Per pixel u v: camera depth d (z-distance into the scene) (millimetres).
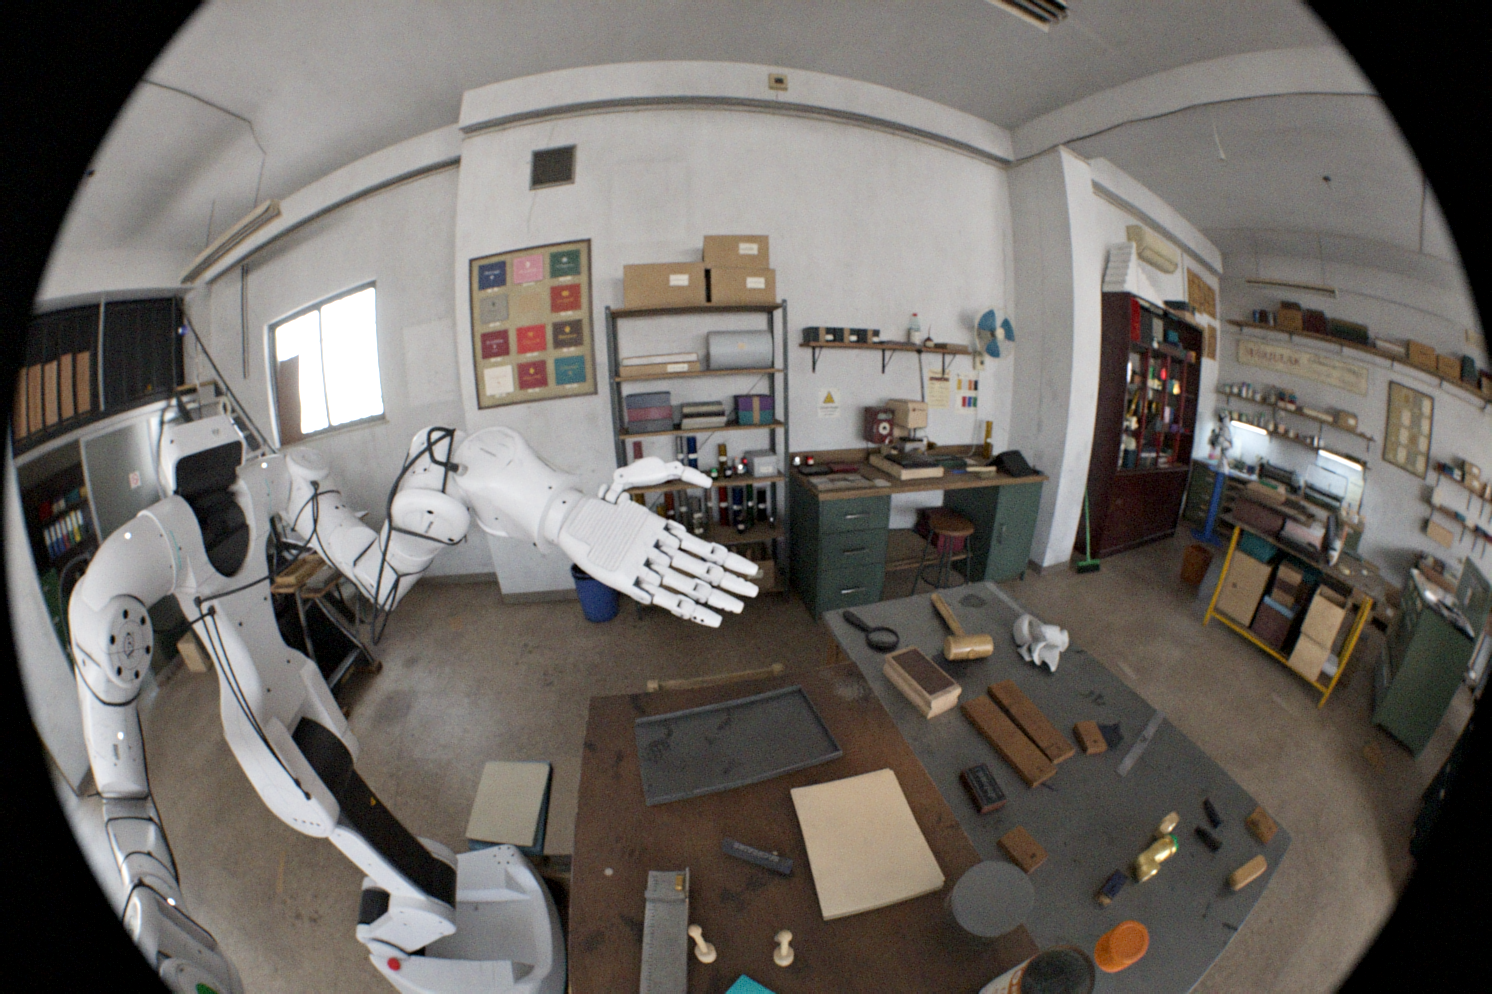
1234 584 1784
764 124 2137
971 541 2987
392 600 448
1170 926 219
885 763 575
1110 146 1610
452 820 1208
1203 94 627
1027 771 587
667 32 1449
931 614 1124
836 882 394
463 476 328
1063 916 328
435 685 1967
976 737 704
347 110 1055
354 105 1053
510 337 2304
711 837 470
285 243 1724
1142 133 1278
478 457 339
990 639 909
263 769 270
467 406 2384
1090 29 787
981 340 2761
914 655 887
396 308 2322
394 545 386
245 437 2102
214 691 1243
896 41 1479
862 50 1629
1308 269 1425
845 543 2503
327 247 1922
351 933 552
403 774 1350
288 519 440
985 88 1769
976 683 848
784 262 2510
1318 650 953
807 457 2871
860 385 2887
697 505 2743
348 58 644
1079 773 562
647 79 1784
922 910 344
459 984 438
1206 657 1726
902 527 3337
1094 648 2103
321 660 1845
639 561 368
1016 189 2462
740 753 609
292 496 433
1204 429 3591
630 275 2050
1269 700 1175
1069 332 2418
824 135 2226
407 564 411
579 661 2305
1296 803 544
